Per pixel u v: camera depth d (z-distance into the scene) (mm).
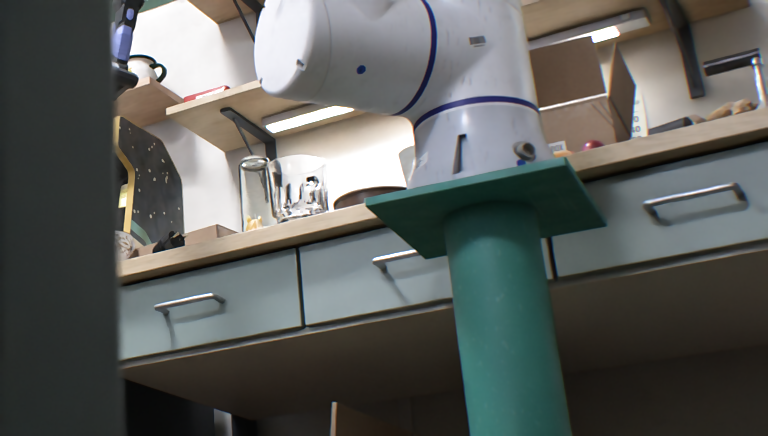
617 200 1757
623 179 1761
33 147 163
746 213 1654
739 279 1756
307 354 2104
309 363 2161
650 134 1779
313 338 2011
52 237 161
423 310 1887
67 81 173
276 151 2843
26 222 157
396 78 1548
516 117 1547
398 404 2476
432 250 1691
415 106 1588
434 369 2213
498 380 1449
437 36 1555
